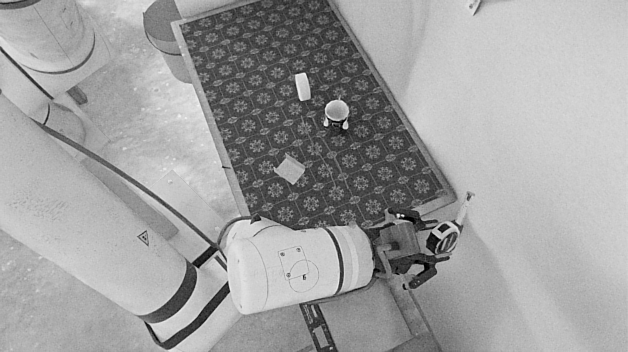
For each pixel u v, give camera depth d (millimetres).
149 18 1816
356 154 961
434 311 1389
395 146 970
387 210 630
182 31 1135
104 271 434
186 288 518
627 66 437
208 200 1785
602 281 590
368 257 537
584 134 523
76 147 465
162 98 2027
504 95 641
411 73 906
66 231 392
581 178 555
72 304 1593
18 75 744
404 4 825
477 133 750
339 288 525
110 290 455
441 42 751
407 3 812
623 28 425
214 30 1136
